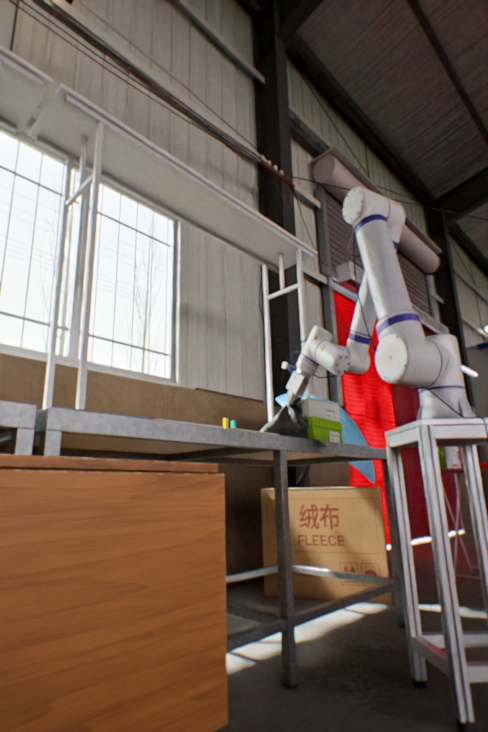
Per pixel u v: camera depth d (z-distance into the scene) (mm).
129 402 2838
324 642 1961
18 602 619
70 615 666
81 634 672
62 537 680
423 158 7792
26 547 641
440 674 1603
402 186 8177
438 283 8407
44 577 650
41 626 635
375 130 7020
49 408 1092
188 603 822
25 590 629
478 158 8013
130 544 760
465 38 5935
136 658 728
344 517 2777
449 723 1269
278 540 1648
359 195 1792
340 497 2813
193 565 847
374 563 2654
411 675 1530
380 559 2648
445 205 8568
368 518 2725
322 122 6134
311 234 5306
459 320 7983
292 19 4784
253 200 4541
